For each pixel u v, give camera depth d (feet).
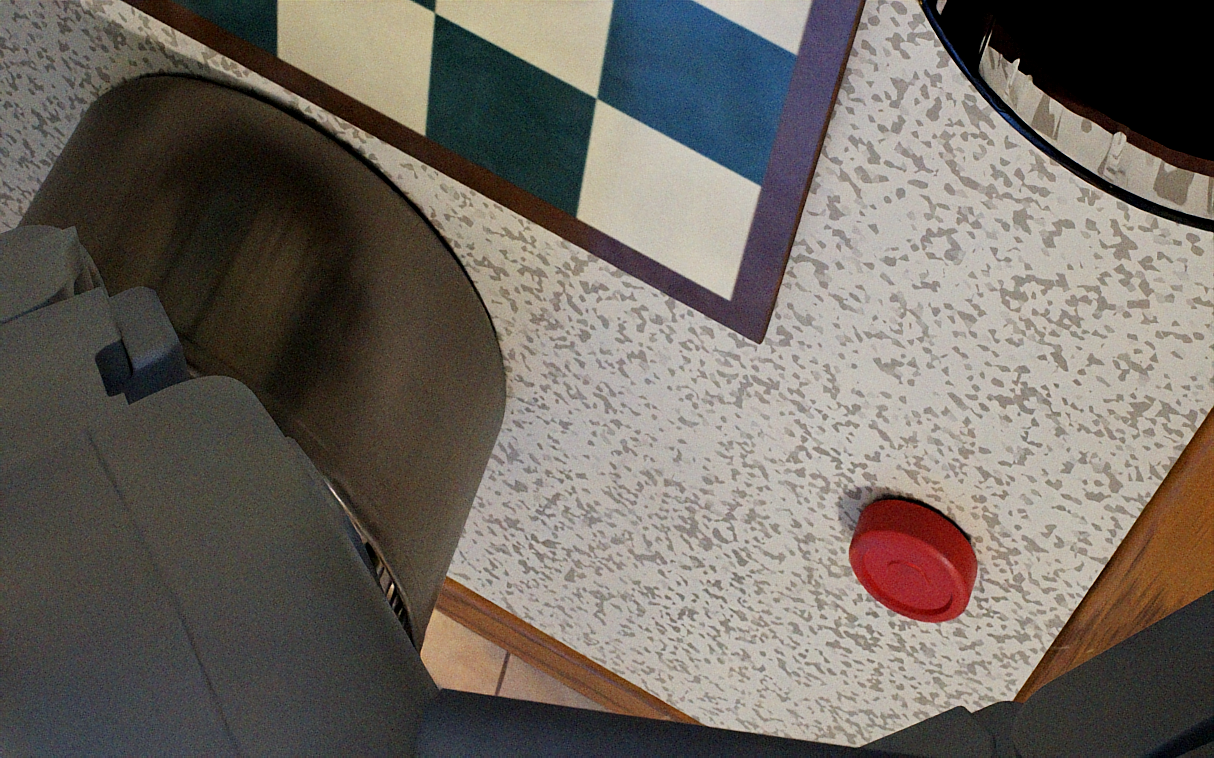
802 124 1.538
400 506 1.802
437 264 1.848
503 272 1.862
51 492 0.612
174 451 0.615
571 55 1.593
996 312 1.620
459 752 0.467
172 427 0.627
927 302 1.647
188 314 1.725
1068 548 1.788
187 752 0.520
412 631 1.849
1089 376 1.624
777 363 1.784
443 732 0.471
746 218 1.638
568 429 1.993
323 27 1.697
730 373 1.822
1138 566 1.760
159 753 0.520
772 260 1.660
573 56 1.593
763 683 2.168
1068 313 1.585
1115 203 1.485
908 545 1.819
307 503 0.593
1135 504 1.708
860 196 1.596
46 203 1.839
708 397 1.861
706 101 1.565
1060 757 0.567
